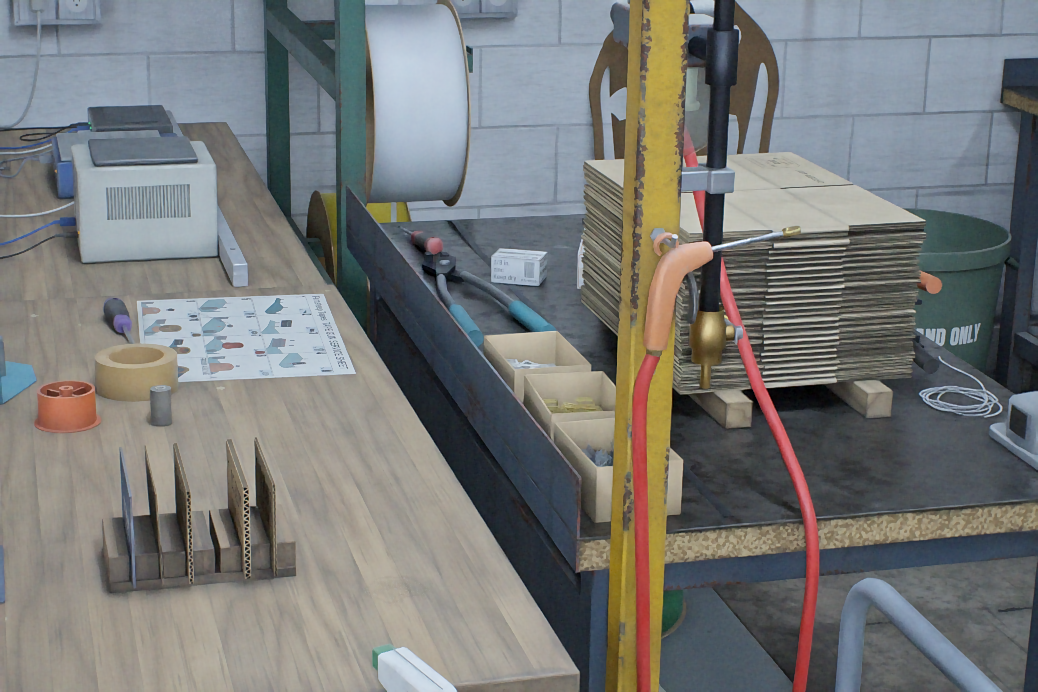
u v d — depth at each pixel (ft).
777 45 16.486
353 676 6.258
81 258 11.183
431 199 12.970
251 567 6.929
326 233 14.372
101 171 11.056
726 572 7.777
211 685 6.181
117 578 6.810
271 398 8.825
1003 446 8.403
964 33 16.903
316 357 9.405
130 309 10.118
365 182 12.104
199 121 15.410
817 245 8.544
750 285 8.560
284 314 10.082
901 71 16.855
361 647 6.456
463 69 12.431
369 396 8.877
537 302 10.392
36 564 7.042
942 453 8.317
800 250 8.537
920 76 16.916
